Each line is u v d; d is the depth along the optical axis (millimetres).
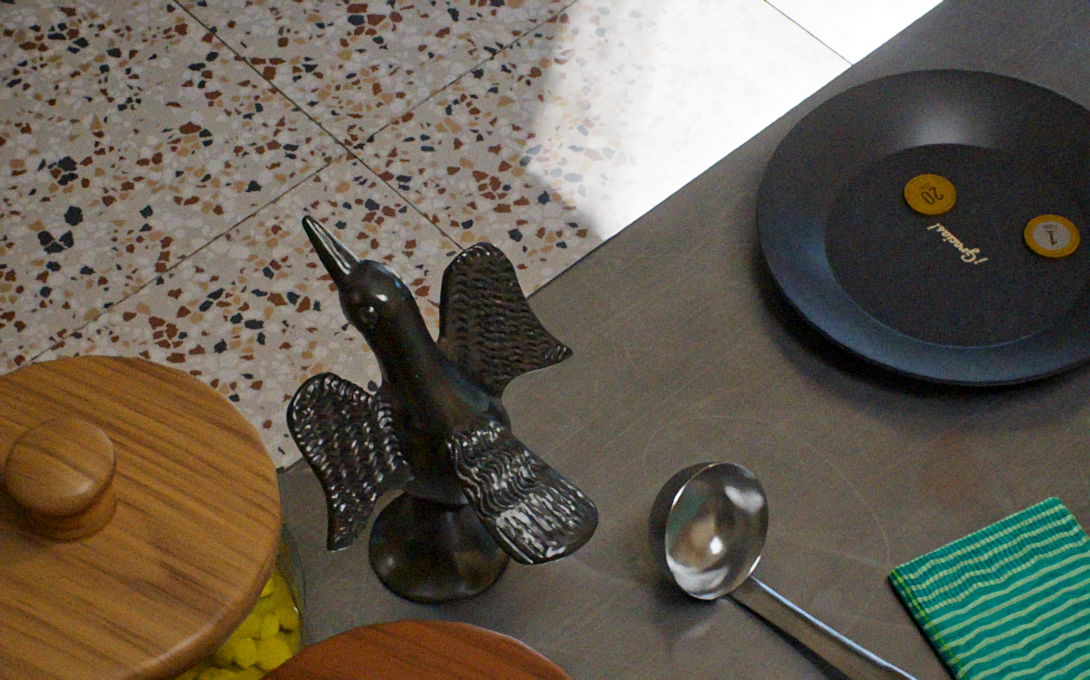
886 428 1014
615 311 1052
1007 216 1075
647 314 1050
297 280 2175
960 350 1030
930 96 1102
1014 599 957
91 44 2347
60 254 2196
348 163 2255
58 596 765
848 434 1012
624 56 2330
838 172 1087
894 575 966
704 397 1024
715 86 2306
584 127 2277
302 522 990
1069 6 1155
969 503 992
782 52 2330
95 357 823
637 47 2336
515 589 971
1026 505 991
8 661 754
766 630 958
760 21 2355
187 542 777
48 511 757
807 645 945
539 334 935
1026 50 1138
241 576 772
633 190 2232
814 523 987
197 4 2377
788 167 1076
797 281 1039
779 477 1000
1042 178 1087
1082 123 1087
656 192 2230
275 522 786
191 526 781
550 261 2184
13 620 762
